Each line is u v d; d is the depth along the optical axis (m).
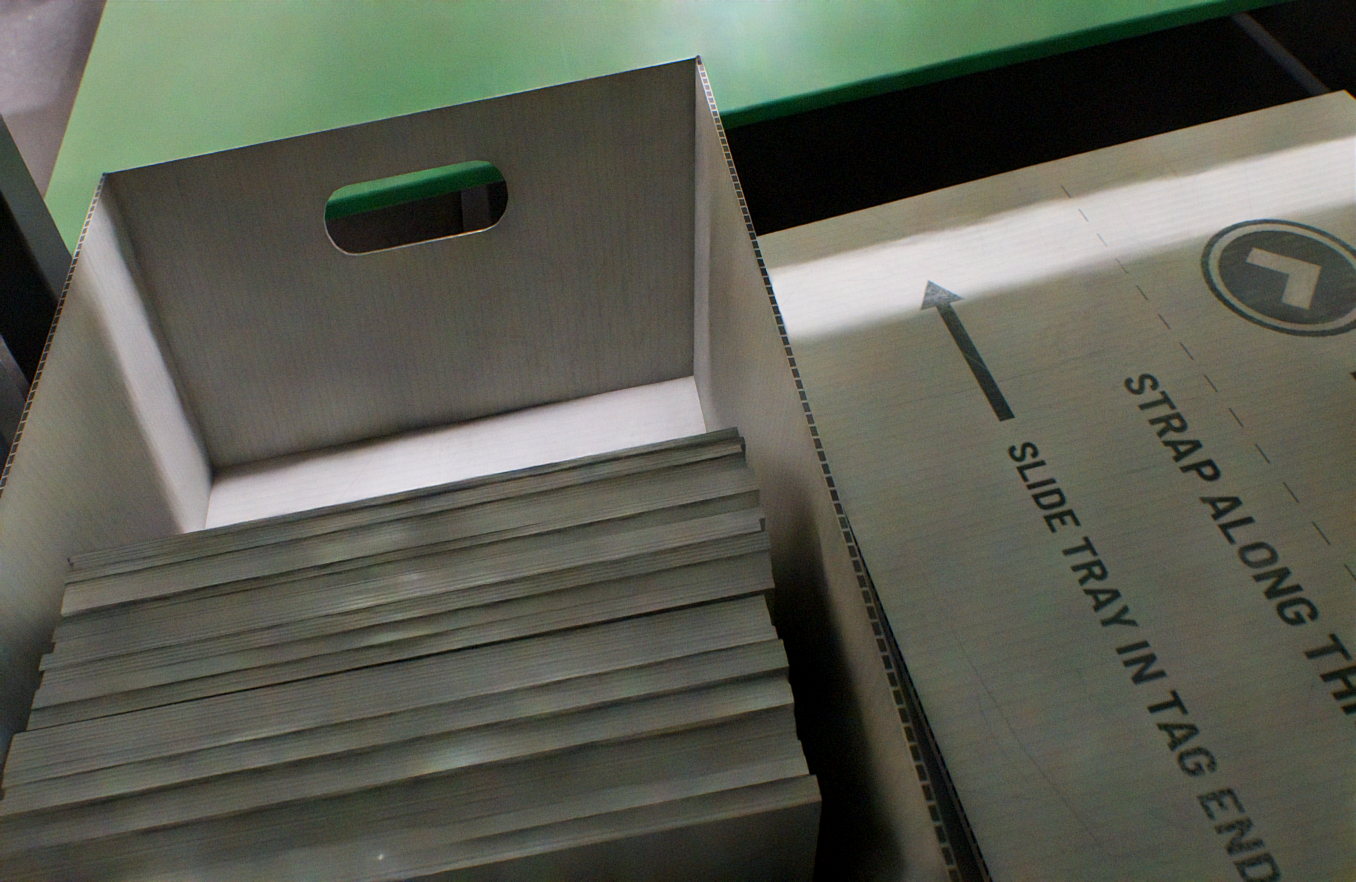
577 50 0.783
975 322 0.470
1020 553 0.395
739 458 0.345
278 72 0.820
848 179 1.026
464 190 1.108
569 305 0.508
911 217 0.520
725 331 0.442
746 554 0.320
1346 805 0.325
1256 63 1.056
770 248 0.520
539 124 0.477
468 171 0.707
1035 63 1.105
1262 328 0.446
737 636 0.303
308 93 0.794
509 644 0.313
